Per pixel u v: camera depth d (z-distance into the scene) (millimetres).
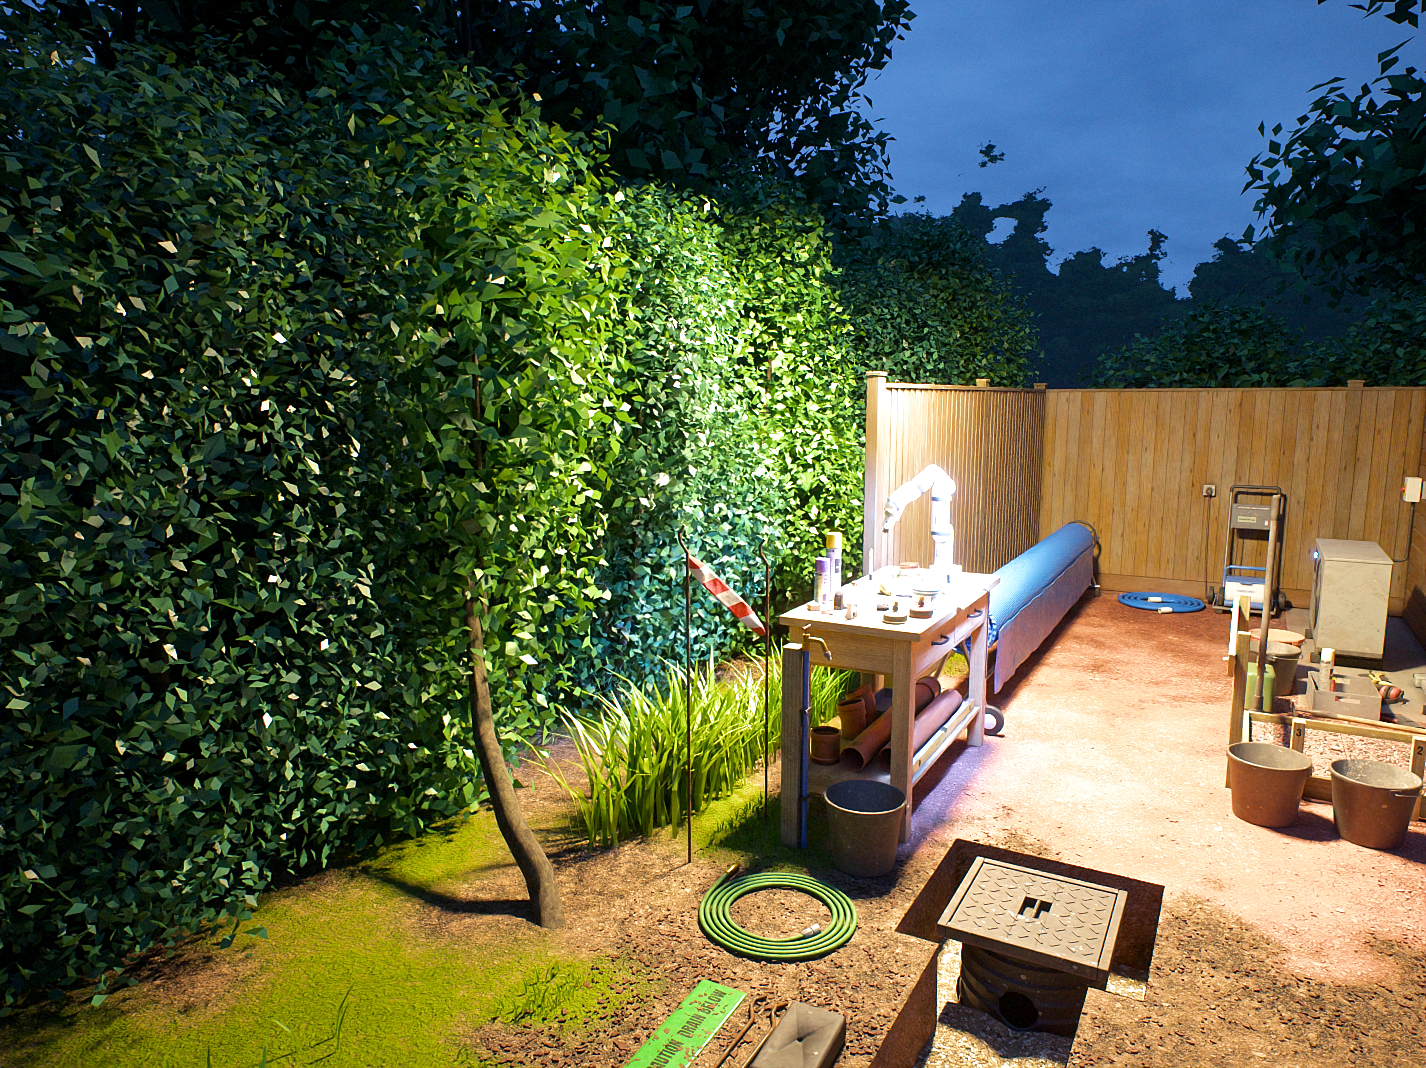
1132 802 4023
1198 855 3555
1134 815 3895
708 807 3984
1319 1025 2592
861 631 3588
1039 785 4203
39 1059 2470
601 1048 2506
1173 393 7963
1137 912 3390
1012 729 4915
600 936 3029
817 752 3902
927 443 5475
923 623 3619
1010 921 3115
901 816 3416
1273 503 4848
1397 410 7214
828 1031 2464
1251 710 5025
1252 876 3399
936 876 3471
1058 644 6608
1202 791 4131
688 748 3434
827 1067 2398
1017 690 5567
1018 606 5430
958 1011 3074
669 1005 2683
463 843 3669
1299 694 5476
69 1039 2548
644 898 3259
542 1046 2513
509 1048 2502
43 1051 2500
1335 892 3288
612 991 2750
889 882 3365
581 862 3515
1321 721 4730
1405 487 6369
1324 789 4023
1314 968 2848
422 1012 2655
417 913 3171
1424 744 3776
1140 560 8268
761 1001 2701
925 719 4145
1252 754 3986
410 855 3571
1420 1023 2600
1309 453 7538
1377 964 2868
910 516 5307
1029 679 5786
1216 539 7952
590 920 3122
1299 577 7688
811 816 3899
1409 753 4401
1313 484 7551
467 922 3115
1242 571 7887
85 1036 2560
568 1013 2653
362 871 3450
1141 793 4111
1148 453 8120
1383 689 5368
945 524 4175
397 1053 2488
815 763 3915
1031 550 6624
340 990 2756
